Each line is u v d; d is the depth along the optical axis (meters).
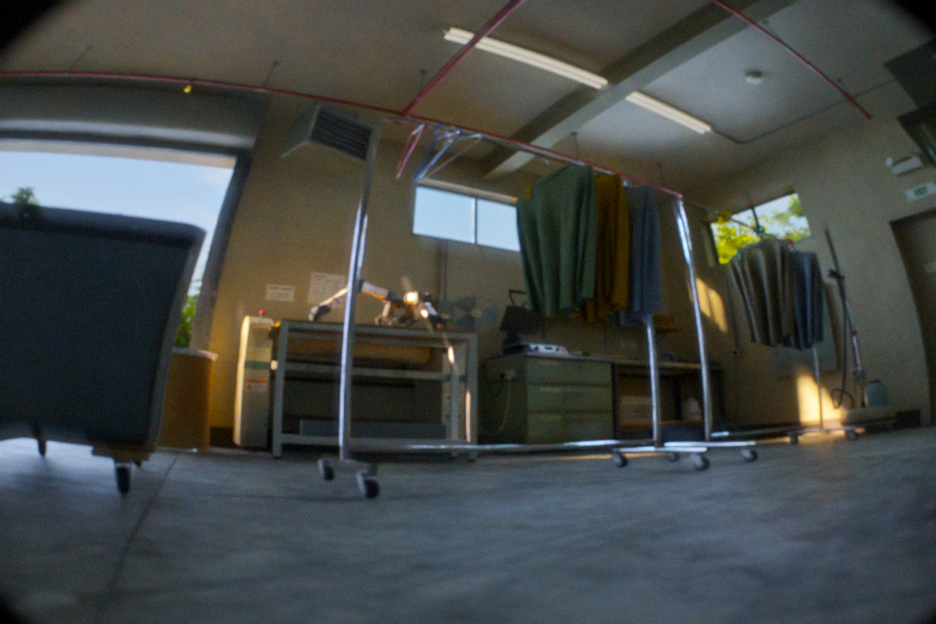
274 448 2.276
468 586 0.457
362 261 3.850
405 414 3.604
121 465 0.838
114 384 0.802
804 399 3.758
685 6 2.312
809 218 3.885
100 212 0.813
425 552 0.612
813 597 0.308
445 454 3.389
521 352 3.726
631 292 1.984
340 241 3.807
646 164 4.636
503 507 1.031
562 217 1.860
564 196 1.880
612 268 1.843
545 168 4.824
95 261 0.812
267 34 2.622
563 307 1.738
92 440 0.774
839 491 0.837
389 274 3.926
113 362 0.808
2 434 0.665
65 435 0.740
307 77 3.216
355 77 3.273
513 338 4.131
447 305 4.035
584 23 2.628
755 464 1.682
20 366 0.700
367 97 3.562
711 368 4.453
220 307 3.266
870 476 0.958
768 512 0.746
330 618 0.338
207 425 2.397
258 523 0.729
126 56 2.525
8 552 0.308
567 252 1.784
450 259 4.213
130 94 2.794
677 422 4.097
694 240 5.096
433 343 3.005
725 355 4.588
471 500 1.144
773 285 2.518
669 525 0.741
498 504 1.077
